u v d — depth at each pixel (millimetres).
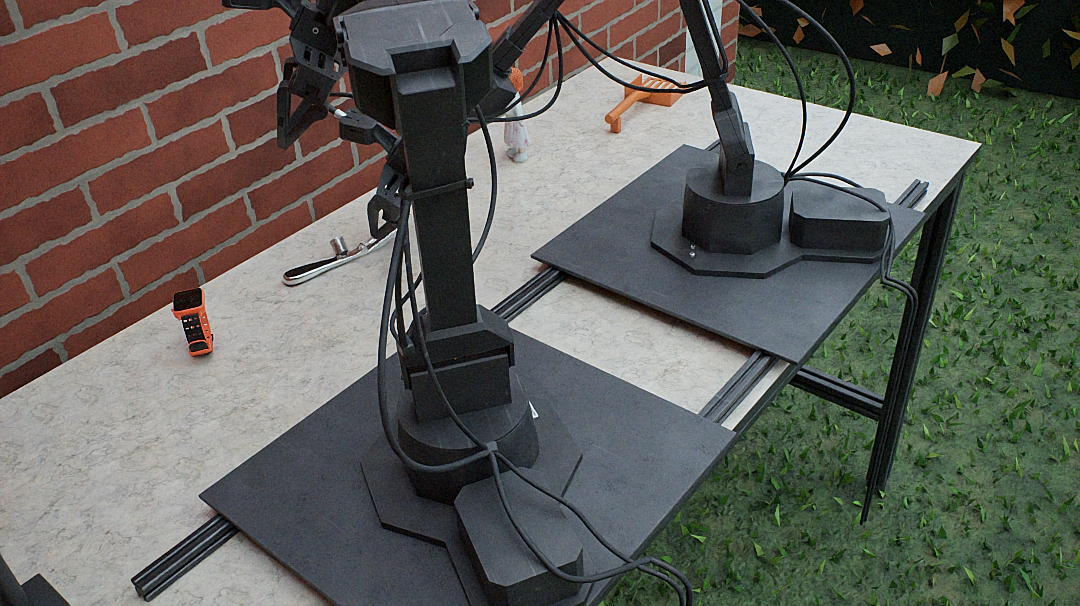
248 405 1032
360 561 816
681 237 1196
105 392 1065
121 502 925
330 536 840
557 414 940
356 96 614
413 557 816
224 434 997
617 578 874
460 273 732
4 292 1115
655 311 1129
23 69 1049
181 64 1209
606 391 977
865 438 1998
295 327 1146
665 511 841
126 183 1200
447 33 612
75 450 990
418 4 666
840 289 1099
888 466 1820
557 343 1090
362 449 929
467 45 602
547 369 1012
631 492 862
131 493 934
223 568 851
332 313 1165
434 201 671
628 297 1119
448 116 620
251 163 1352
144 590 815
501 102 1096
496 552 748
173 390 1061
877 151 1426
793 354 1008
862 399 1776
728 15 2481
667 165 1374
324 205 1499
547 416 939
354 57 593
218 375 1078
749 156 1088
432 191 657
